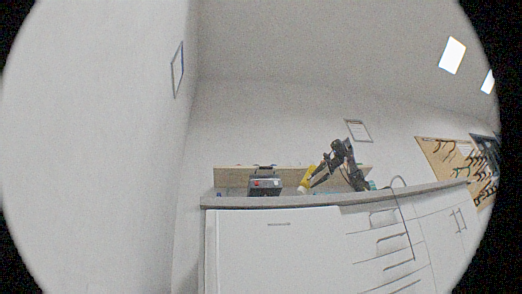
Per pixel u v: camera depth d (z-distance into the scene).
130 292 0.541
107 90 0.499
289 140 2.045
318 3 1.976
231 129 2.070
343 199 0.926
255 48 2.375
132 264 0.613
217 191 1.622
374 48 2.345
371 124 2.359
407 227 0.866
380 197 0.950
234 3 1.976
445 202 0.968
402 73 2.592
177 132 1.527
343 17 2.079
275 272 0.696
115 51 0.509
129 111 0.667
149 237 0.840
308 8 2.026
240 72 2.593
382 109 2.620
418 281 0.623
